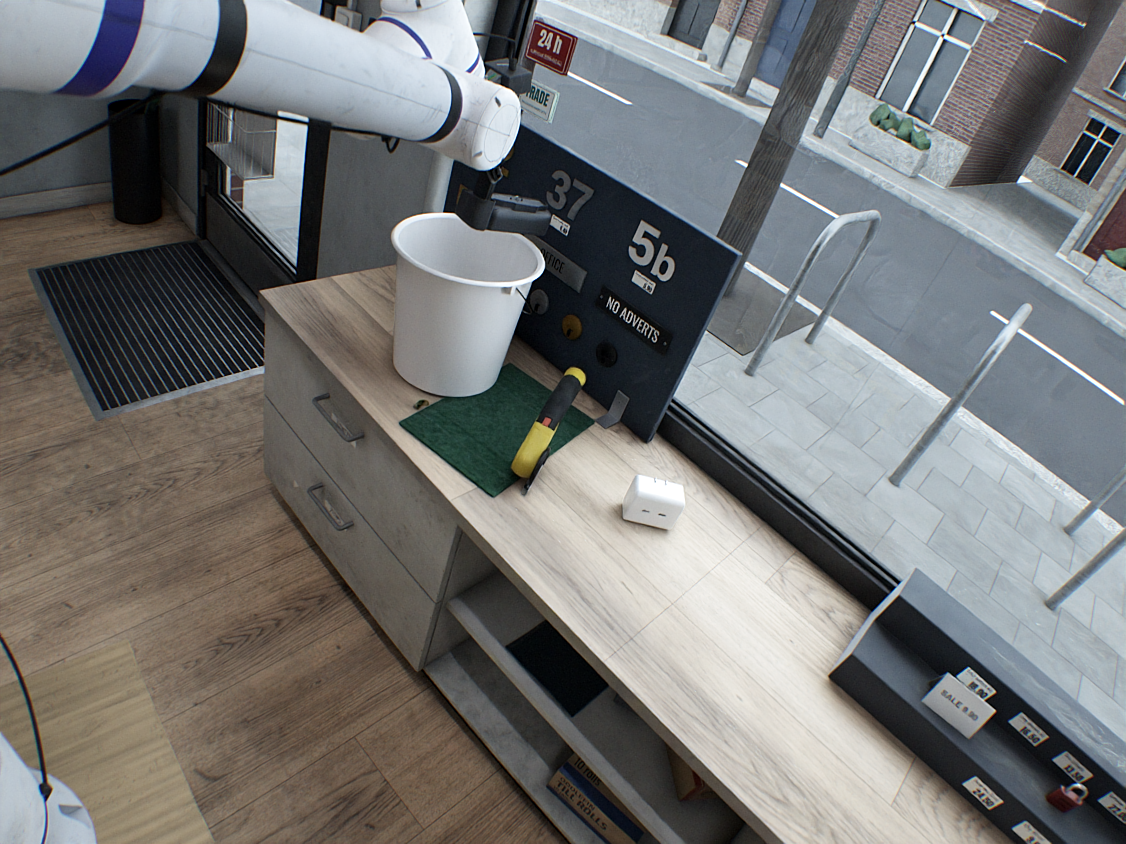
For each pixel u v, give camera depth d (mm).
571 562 1034
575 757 1252
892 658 969
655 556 1095
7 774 447
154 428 1795
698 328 1150
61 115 2273
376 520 1299
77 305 2072
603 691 1207
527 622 1277
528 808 1327
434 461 1116
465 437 1177
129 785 658
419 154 1476
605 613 977
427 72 630
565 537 1070
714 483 1287
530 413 1281
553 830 1304
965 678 935
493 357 1227
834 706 957
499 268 1307
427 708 1435
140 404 1840
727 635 1008
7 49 274
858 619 1112
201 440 1816
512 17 1279
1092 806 832
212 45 392
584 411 1343
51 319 1988
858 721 946
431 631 1307
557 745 1353
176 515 1608
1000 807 842
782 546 1203
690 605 1035
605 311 1278
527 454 1088
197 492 1681
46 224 2380
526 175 1314
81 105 2308
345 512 1393
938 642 953
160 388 1910
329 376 1222
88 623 1325
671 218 1119
